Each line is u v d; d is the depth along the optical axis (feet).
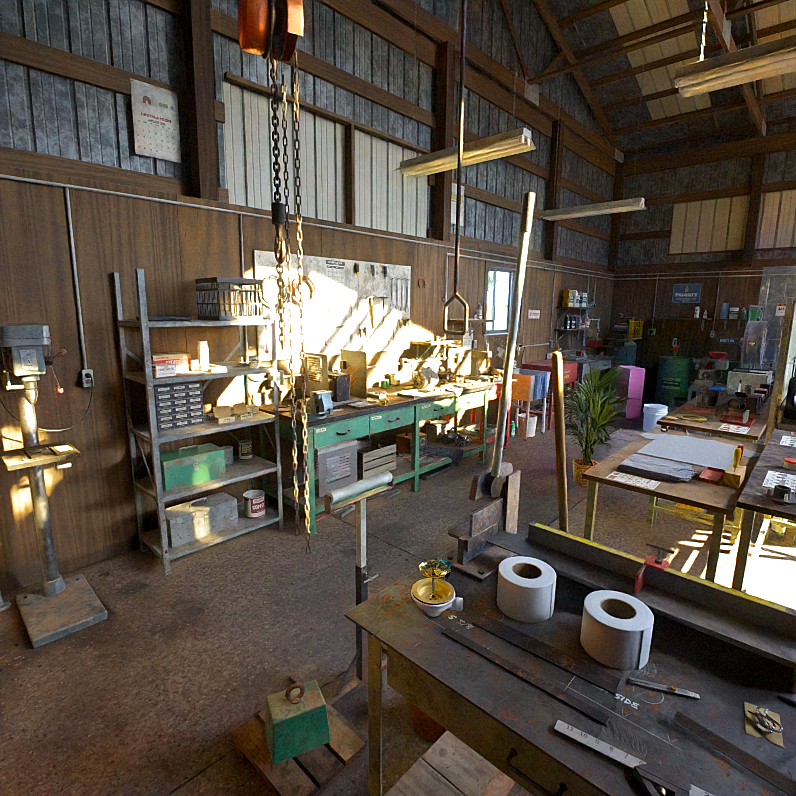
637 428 22.057
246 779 5.434
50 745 5.790
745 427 11.121
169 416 9.767
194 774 5.479
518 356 22.274
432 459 14.888
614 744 2.835
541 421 23.289
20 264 8.395
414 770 4.852
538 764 3.072
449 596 3.984
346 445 12.379
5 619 8.145
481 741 3.401
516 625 3.935
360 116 14.338
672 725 2.965
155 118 10.112
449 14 16.604
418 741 5.962
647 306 28.954
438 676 3.377
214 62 10.977
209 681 6.890
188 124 10.604
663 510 11.694
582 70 23.784
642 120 26.218
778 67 7.939
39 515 8.354
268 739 5.513
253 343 12.056
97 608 8.266
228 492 12.097
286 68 12.333
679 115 25.103
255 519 11.380
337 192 14.103
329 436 11.429
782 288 24.292
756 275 24.863
